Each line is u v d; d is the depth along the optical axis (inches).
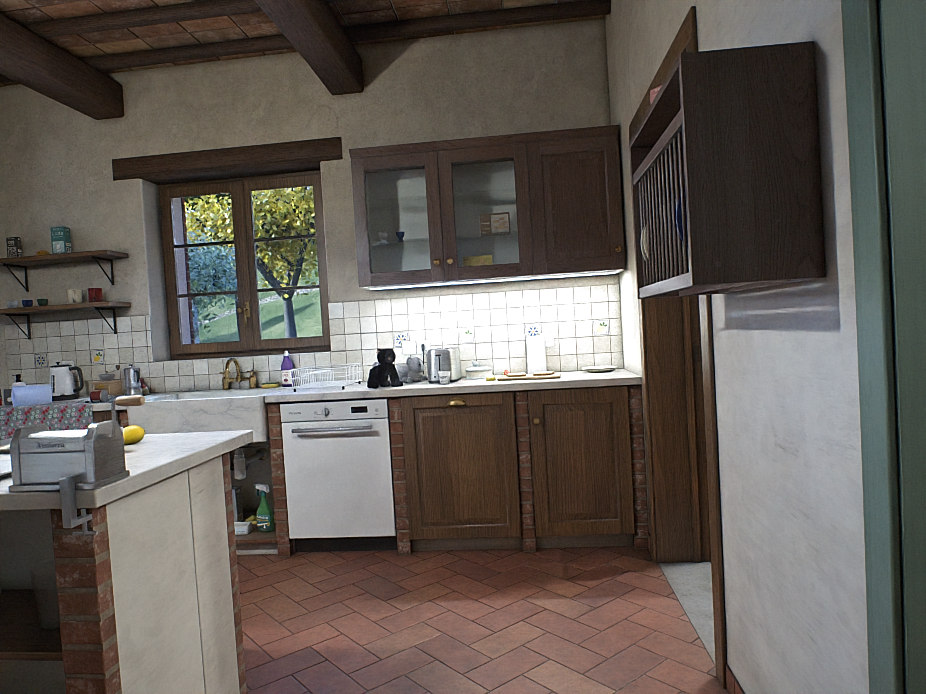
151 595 63.87
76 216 165.51
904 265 39.13
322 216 165.03
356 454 135.94
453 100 154.41
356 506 136.35
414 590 117.11
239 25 142.56
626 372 140.66
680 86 48.99
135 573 61.53
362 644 97.41
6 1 126.19
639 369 131.21
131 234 164.11
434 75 154.67
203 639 73.23
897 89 38.81
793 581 57.52
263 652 96.67
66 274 166.37
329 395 135.04
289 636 101.41
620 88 134.28
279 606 113.22
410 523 134.86
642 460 130.22
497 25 144.53
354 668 90.46
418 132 155.56
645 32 106.51
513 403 131.73
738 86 48.18
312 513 137.41
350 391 134.63
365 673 88.97
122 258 164.60
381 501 135.75
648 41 104.65
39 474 54.16
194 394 157.35
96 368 165.96
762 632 66.31
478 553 134.26
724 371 74.61
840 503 47.86
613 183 138.06
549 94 152.02
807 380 52.46
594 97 150.97
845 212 44.73
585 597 109.48
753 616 68.89
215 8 130.42
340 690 84.96
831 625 50.33
